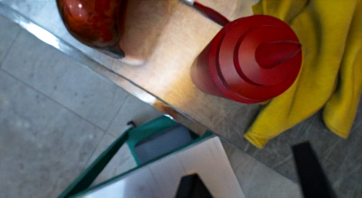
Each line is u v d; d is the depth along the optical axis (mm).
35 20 296
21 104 1186
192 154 369
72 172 1209
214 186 373
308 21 290
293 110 290
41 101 1188
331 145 314
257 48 126
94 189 379
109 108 1199
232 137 309
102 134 1205
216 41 150
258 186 1240
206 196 65
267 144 311
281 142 311
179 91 305
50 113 1192
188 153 369
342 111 289
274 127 288
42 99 1188
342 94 287
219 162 371
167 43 301
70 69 1185
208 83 179
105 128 1203
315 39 284
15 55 1175
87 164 1209
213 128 308
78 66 1186
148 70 302
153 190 370
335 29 259
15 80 1180
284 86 137
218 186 373
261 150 311
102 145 1207
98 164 603
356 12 292
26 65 1178
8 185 1203
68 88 1189
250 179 1237
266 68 127
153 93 304
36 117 1191
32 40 1174
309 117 311
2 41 1170
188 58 303
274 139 311
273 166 313
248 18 135
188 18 301
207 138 376
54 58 1181
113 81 347
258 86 137
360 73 308
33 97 1186
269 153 312
